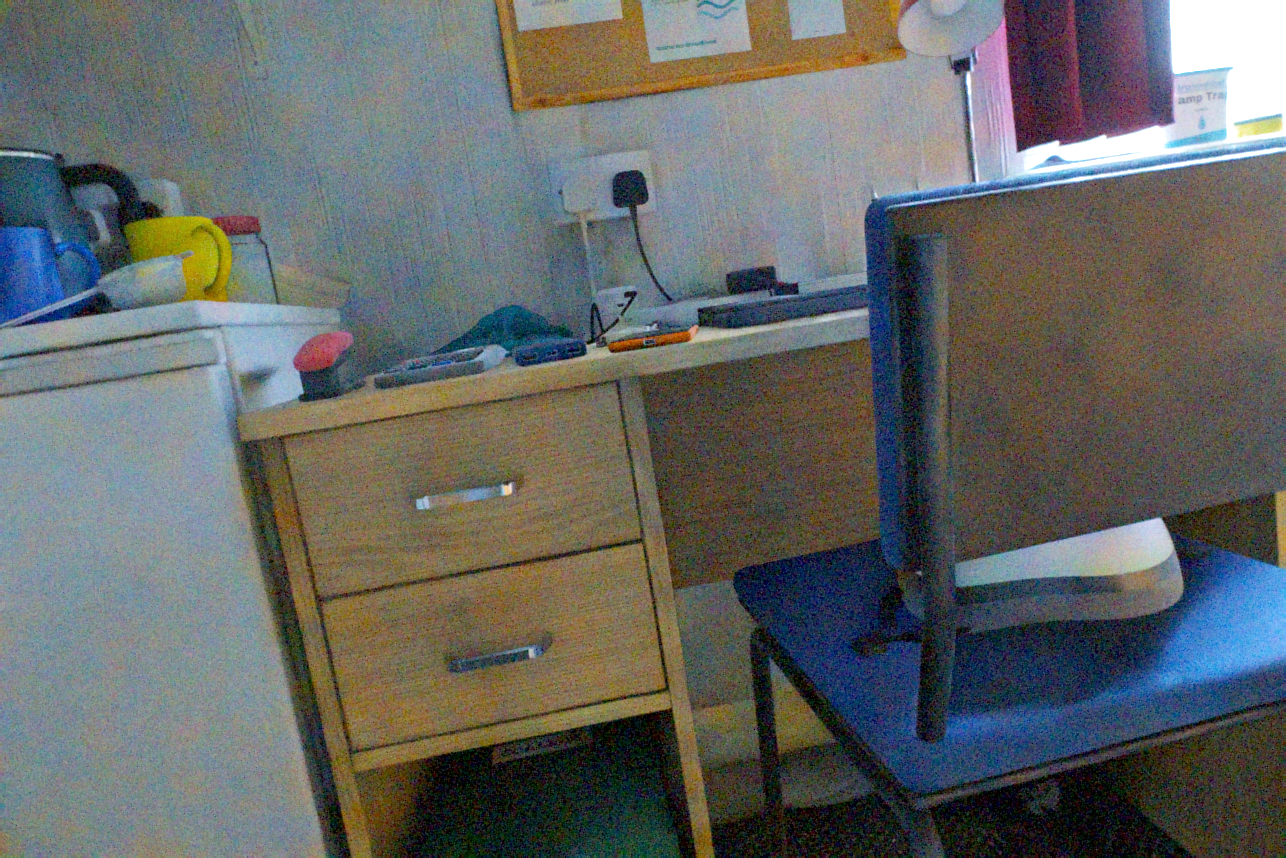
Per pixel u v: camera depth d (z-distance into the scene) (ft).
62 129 3.797
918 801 1.802
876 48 4.121
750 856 3.935
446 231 4.035
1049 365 1.656
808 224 4.223
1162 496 1.792
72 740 2.455
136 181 3.858
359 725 2.523
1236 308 1.709
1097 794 3.391
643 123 4.075
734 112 4.116
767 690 3.013
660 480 4.065
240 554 2.443
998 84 4.242
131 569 2.414
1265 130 4.369
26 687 2.422
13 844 2.473
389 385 2.509
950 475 1.593
